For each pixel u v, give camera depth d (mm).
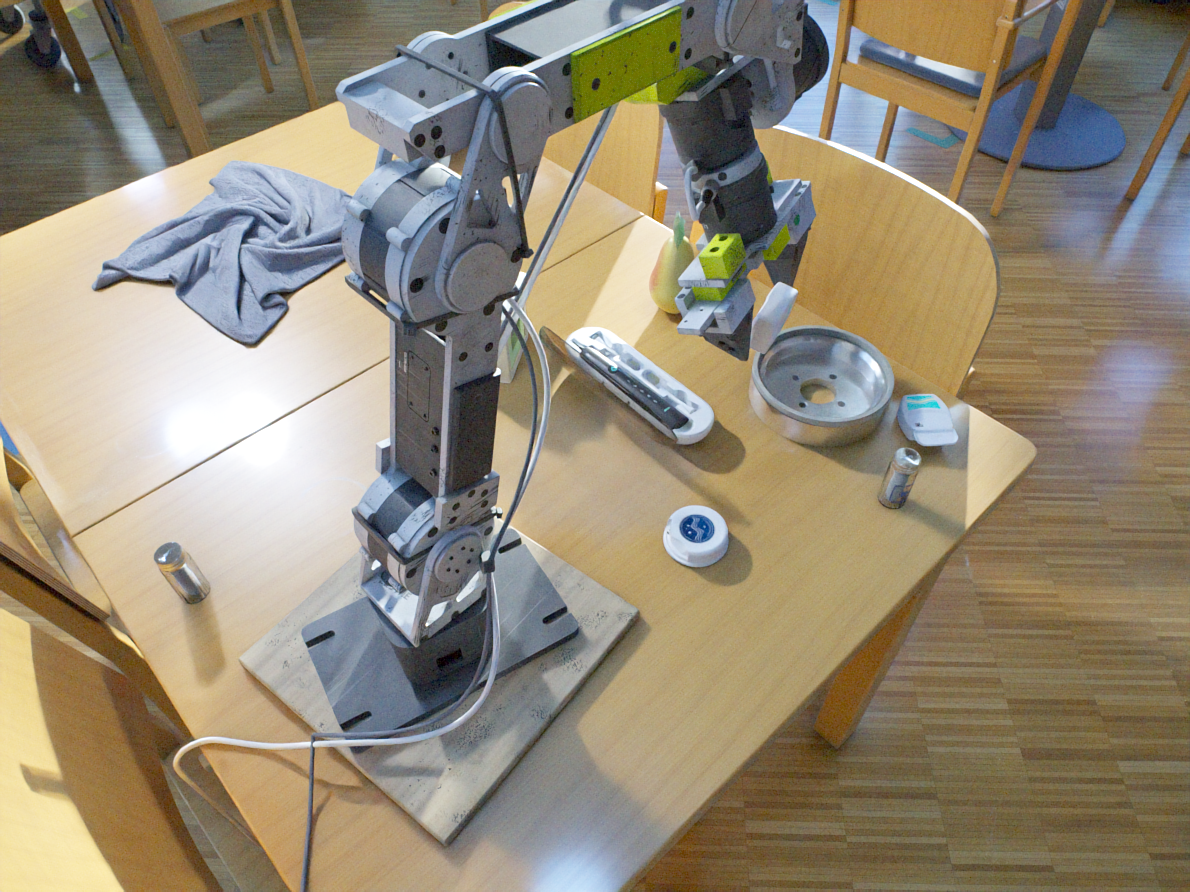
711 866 1299
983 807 1351
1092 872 1283
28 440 900
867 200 997
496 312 503
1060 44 2055
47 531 1165
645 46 462
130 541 811
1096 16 2475
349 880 611
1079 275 2259
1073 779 1378
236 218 1139
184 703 702
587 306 1036
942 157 2660
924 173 2598
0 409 932
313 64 3146
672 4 469
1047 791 1366
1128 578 1631
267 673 707
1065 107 2847
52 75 3135
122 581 781
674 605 760
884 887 1275
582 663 710
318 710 685
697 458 873
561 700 689
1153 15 3398
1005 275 2260
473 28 454
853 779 1385
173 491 852
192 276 1069
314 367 970
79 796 680
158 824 778
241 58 3193
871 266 1030
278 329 1015
